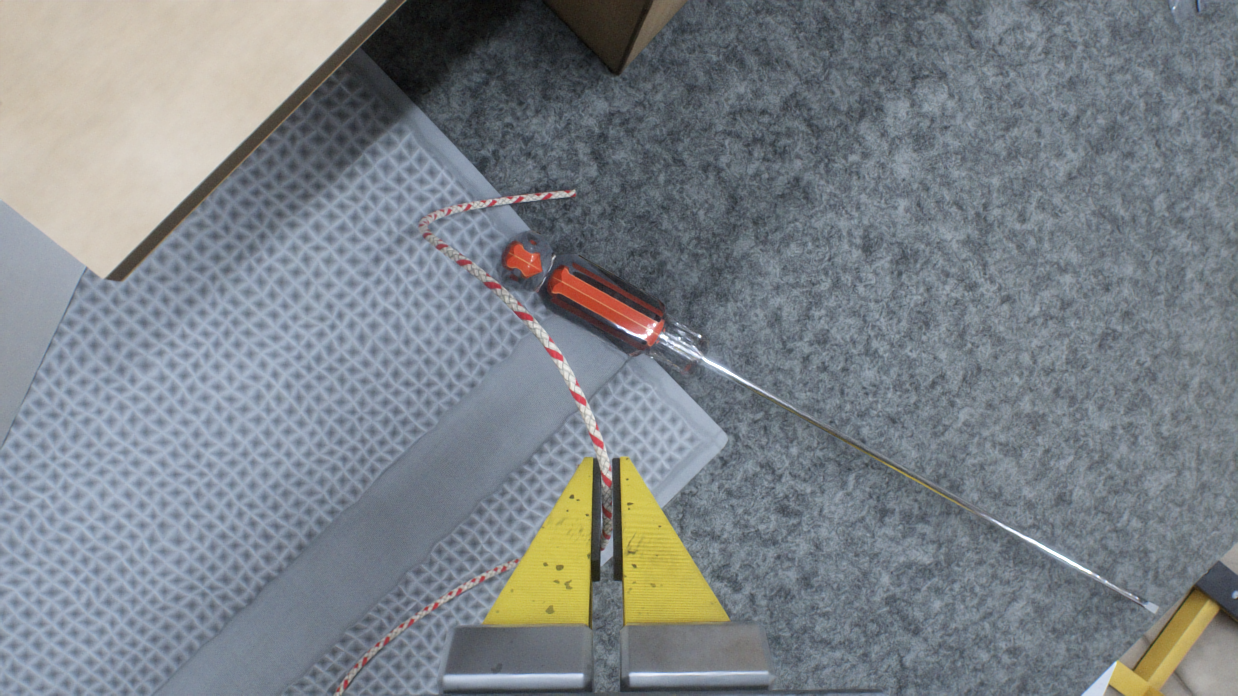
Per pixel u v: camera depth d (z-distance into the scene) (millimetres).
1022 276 279
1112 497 295
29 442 234
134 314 234
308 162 236
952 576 289
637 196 255
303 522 249
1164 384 293
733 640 115
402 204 241
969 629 293
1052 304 282
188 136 62
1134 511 298
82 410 235
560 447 258
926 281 273
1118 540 298
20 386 230
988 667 297
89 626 243
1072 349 285
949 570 289
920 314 275
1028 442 287
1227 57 280
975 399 282
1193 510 301
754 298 265
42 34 59
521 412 255
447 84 242
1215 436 299
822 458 276
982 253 275
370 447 249
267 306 239
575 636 115
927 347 277
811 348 270
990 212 274
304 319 241
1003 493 288
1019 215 275
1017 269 278
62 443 235
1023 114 271
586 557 136
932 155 268
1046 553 278
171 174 62
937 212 271
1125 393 291
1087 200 279
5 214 223
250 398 241
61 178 60
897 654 290
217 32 63
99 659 244
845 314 270
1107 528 297
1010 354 282
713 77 254
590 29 228
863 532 282
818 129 261
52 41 60
